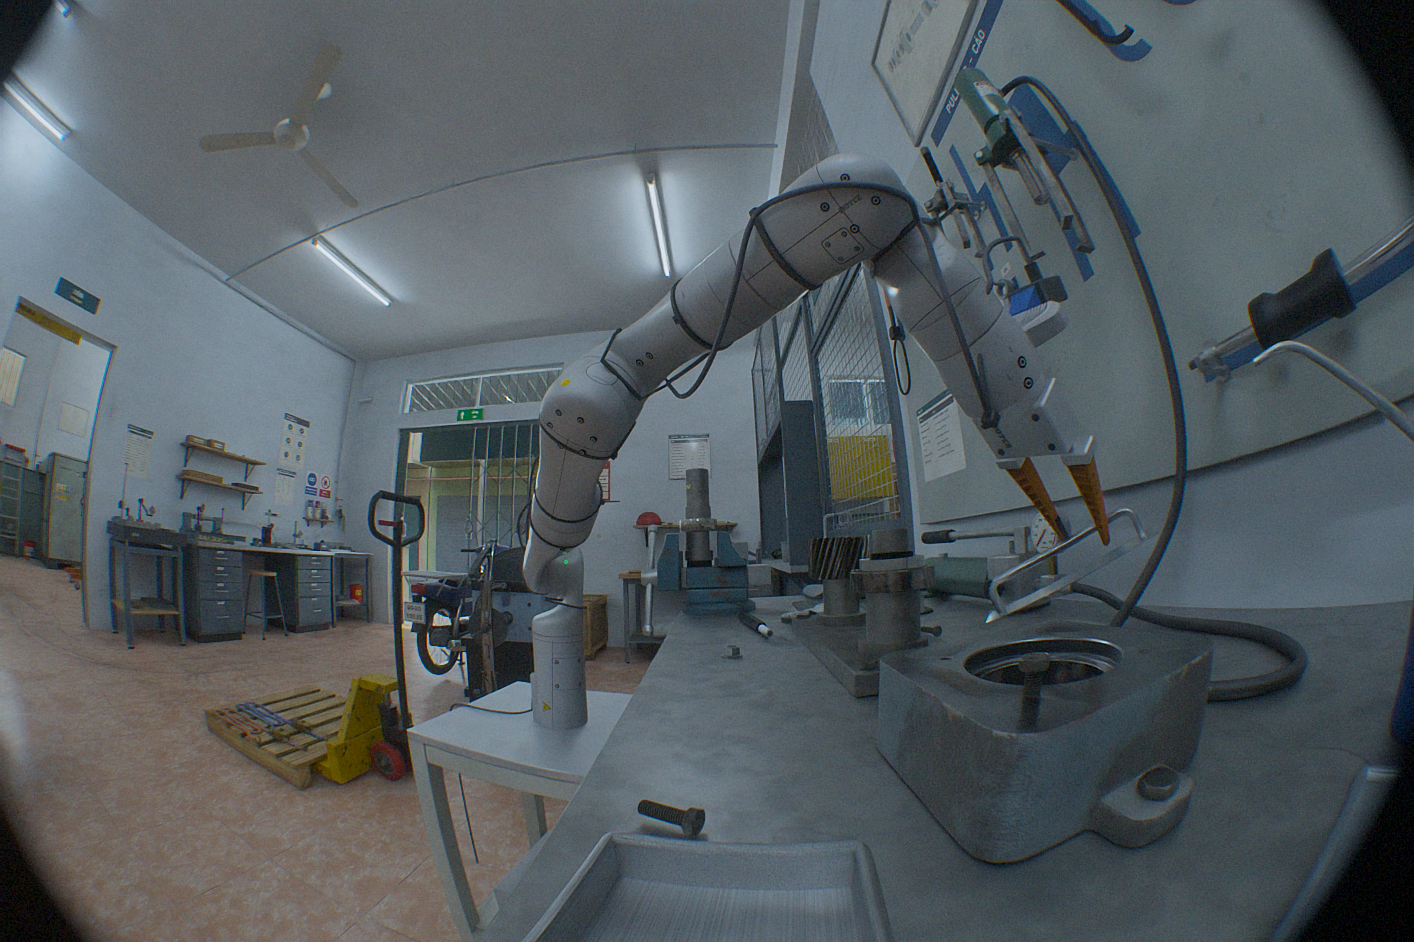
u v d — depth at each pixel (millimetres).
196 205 1695
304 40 1042
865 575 377
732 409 4701
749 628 678
